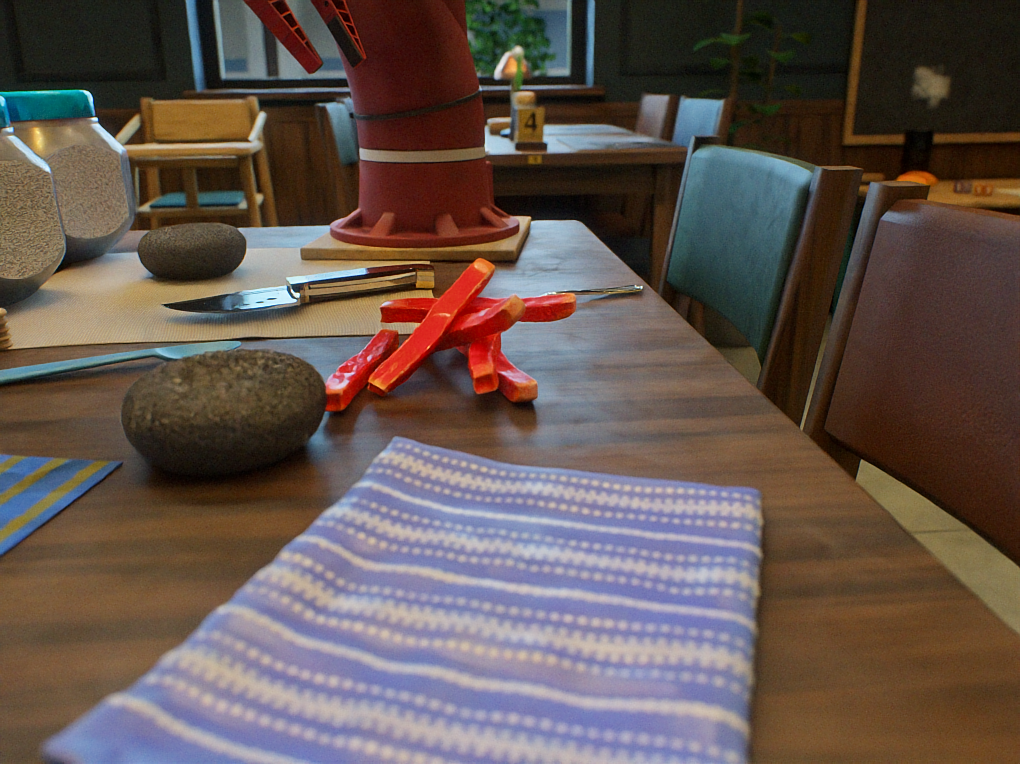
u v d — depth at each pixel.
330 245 0.934
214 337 0.654
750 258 0.849
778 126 3.389
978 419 0.487
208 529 0.380
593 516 0.367
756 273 0.824
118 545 0.367
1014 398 0.463
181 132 3.030
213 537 0.373
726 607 0.300
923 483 0.525
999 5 3.309
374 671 0.272
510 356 0.606
